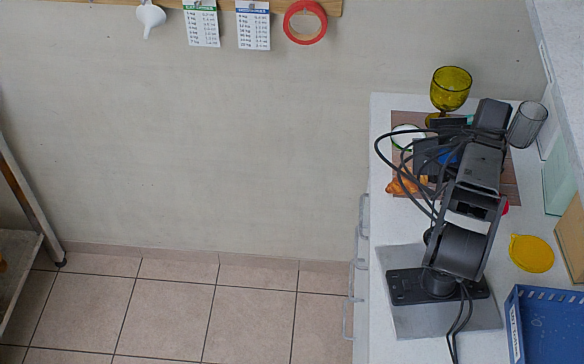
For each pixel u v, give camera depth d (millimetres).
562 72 1026
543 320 1119
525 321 1117
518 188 1326
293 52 1464
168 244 2195
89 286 2194
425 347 1088
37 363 2006
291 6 1315
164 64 1533
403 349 1086
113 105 1665
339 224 1996
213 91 1589
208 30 1387
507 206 1278
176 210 2024
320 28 1338
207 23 1372
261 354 2025
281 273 2227
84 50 1522
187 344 2049
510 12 1322
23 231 2059
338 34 1410
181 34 1454
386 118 1468
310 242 2096
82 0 1387
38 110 1710
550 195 1255
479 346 1089
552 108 1323
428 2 1322
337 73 1501
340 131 1658
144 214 2061
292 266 2213
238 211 1995
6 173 1824
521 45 1385
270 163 1791
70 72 1585
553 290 1082
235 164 1810
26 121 1751
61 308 2137
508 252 1219
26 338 2064
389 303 1131
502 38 1375
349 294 1611
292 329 2085
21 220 2165
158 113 1673
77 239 2229
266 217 2006
